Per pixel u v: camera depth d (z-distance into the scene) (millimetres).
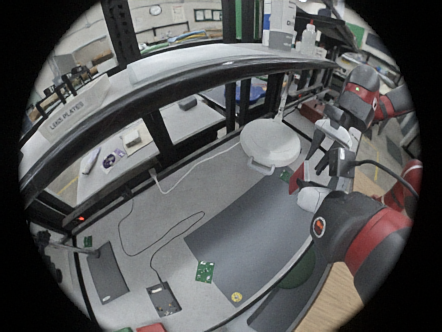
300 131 812
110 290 283
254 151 334
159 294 305
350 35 317
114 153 772
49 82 1135
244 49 232
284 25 196
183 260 407
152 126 498
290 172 615
